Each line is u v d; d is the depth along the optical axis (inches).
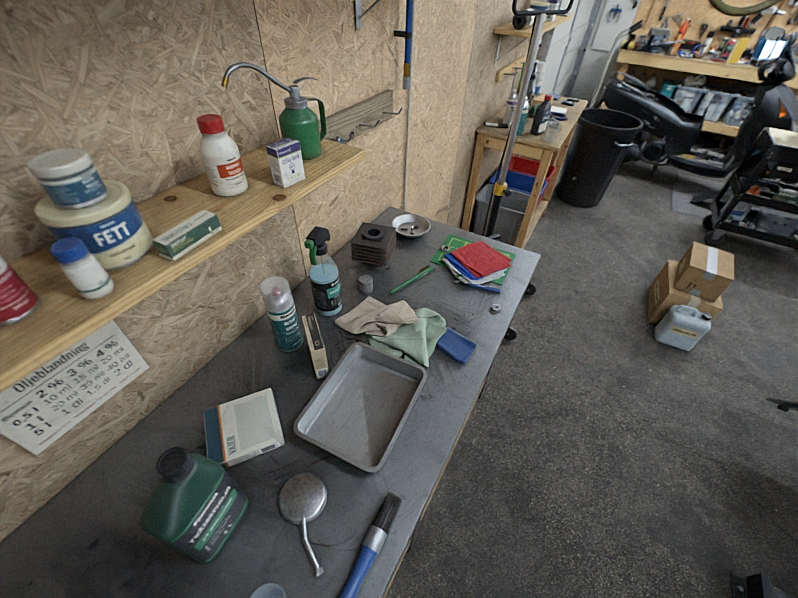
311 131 27.73
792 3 137.01
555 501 58.45
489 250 48.30
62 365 23.11
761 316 90.48
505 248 49.22
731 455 64.61
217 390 32.43
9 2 15.83
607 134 108.01
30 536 23.99
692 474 62.05
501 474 61.27
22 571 22.62
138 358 27.74
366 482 27.26
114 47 19.74
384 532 24.03
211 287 31.81
